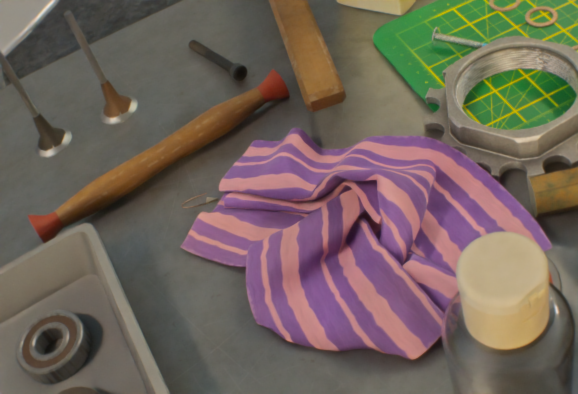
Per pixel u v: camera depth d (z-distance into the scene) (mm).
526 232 446
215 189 559
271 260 478
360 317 440
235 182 540
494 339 314
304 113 588
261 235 515
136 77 676
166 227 547
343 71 608
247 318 479
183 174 578
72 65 717
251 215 525
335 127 569
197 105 627
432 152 517
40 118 624
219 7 714
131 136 624
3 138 671
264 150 566
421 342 427
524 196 484
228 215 526
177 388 458
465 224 478
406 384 422
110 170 572
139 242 544
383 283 442
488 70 549
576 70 508
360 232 481
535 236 442
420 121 551
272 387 443
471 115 536
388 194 458
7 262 567
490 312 300
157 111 636
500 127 522
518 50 538
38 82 715
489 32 589
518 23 587
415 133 544
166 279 516
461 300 317
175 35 703
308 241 478
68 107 674
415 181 473
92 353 487
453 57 580
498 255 308
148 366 430
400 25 621
